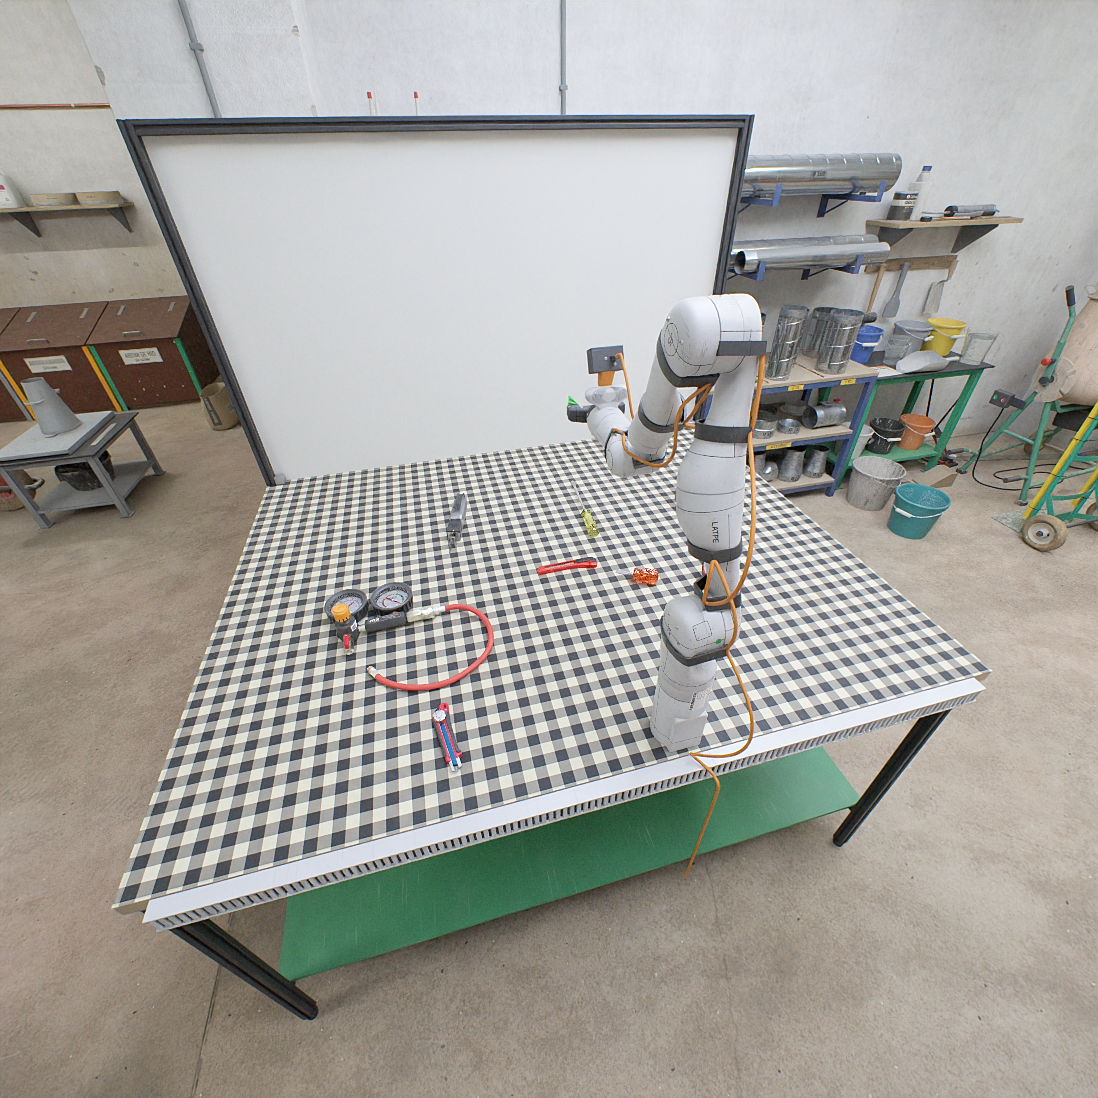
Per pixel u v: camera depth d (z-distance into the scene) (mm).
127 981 1351
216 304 1409
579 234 1539
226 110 1586
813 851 1577
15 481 2924
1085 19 2408
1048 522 2656
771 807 1467
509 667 1085
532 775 892
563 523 1512
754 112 2317
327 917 1272
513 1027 1267
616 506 1581
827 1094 1163
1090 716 1931
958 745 1849
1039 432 2930
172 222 1275
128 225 4396
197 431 4218
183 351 4442
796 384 2655
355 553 1415
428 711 1001
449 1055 1228
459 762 904
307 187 1312
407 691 1040
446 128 1290
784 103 2324
